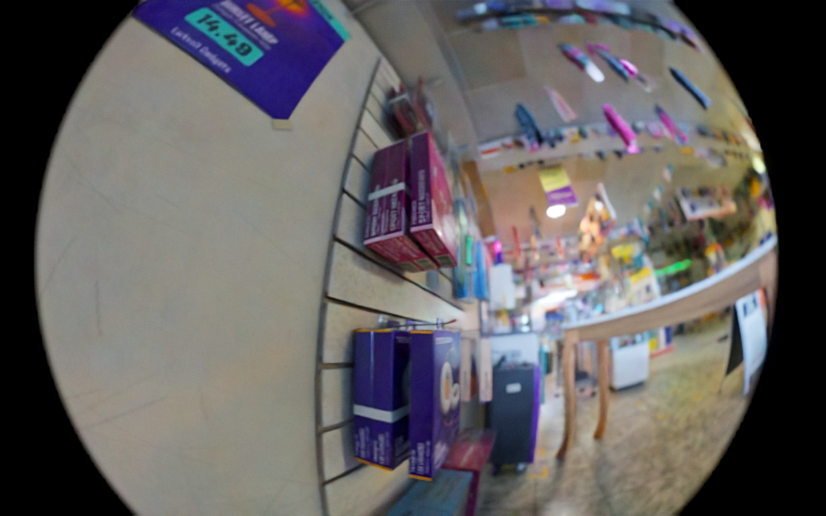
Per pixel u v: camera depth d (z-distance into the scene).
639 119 1.262
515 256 4.531
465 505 0.360
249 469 0.142
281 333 0.252
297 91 0.302
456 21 1.006
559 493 0.464
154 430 0.069
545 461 0.796
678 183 1.776
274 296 0.254
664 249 3.365
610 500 0.237
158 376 0.100
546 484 0.574
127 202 0.090
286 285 0.274
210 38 0.120
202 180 0.173
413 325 0.402
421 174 0.391
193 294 0.158
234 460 0.133
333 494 0.210
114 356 0.060
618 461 0.462
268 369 0.221
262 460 0.163
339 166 0.409
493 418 0.936
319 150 0.360
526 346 1.357
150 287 0.114
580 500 0.348
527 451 0.773
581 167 2.290
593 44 0.729
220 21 0.119
